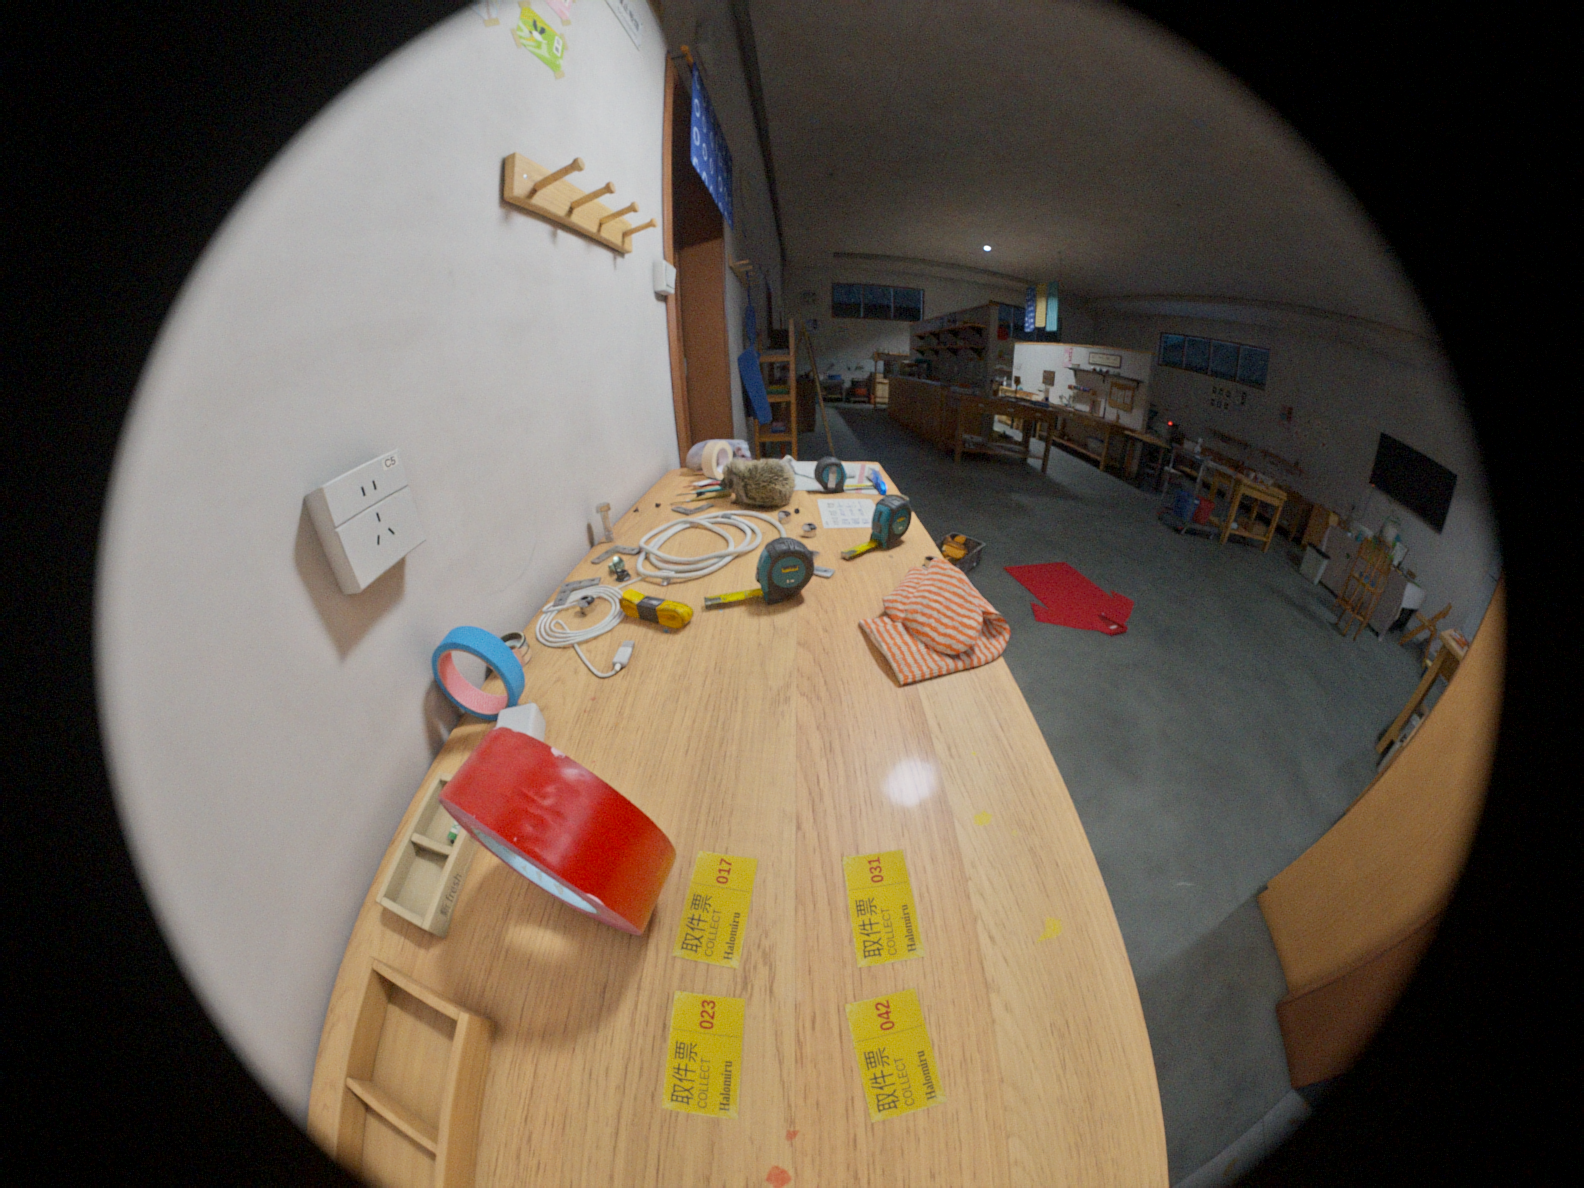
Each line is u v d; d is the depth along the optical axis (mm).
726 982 176
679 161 966
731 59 787
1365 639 1425
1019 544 2461
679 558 577
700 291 1534
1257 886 581
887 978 176
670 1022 153
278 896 82
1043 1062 116
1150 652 1538
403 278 166
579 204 345
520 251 308
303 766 141
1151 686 1359
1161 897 693
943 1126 97
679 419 1084
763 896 222
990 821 256
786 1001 168
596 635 437
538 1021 136
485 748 158
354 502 177
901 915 208
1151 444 3895
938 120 1699
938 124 1767
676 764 306
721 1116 108
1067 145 1488
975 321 4130
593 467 638
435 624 307
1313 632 1579
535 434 456
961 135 1877
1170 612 1812
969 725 331
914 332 6725
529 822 134
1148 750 1107
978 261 6224
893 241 5767
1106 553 2418
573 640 426
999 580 2069
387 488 208
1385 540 947
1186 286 3459
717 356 1741
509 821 130
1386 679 993
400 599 260
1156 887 722
